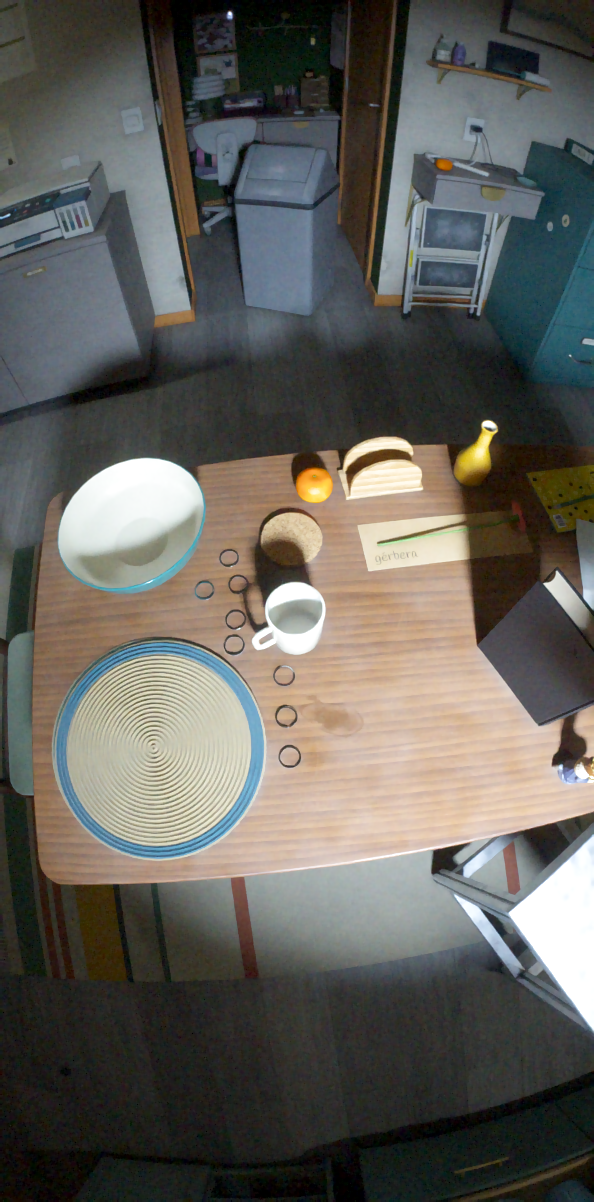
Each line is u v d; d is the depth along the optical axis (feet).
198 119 5.508
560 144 3.676
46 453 5.887
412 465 2.552
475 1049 3.860
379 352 6.448
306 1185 3.123
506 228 5.297
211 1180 3.106
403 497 2.775
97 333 5.053
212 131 5.314
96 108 2.921
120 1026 3.902
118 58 2.289
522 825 2.244
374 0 2.291
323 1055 3.873
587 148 3.327
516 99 3.092
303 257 5.607
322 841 2.227
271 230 5.267
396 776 2.318
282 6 3.340
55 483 5.726
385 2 2.154
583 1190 2.026
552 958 2.442
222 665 2.443
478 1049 3.859
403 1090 3.731
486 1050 3.851
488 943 3.848
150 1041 3.868
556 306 4.950
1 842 4.417
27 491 5.700
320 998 4.066
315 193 4.640
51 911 4.231
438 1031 3.941
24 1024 3.819
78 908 4.257
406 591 2.598
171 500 2.665
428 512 2.748
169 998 4.028
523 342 6.029
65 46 1.863
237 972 4.125
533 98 3.023
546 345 5.615
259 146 4.293
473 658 2.494
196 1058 3.830
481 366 6.429
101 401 6.158
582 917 2.513
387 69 3.110
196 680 2.420
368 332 6.598
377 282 6.460
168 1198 2.649
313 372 6.285
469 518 2.740
